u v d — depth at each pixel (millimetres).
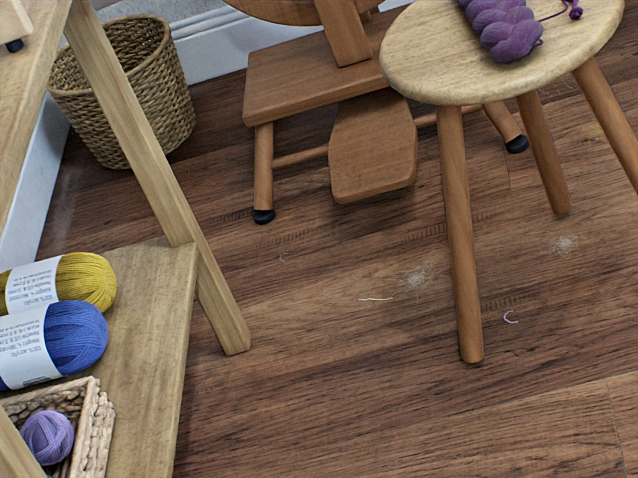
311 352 2166
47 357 1898
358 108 2451
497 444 1894
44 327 1905
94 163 2829
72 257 2014
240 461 2035
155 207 2060
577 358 1966
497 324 2074
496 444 1895
